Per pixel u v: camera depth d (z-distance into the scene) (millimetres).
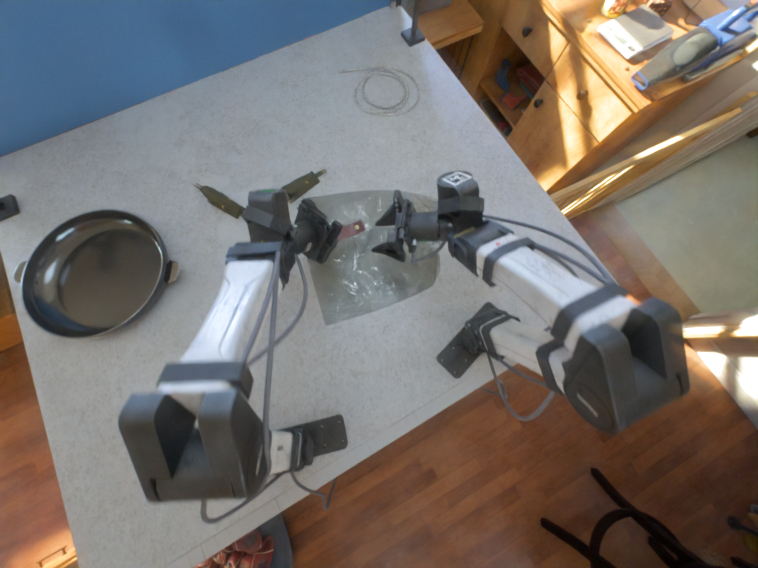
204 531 569
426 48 891
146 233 714
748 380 1400
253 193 410
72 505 577
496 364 658
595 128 1090
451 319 680
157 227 730
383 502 1351
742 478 1396
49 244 675
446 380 645
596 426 298
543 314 337
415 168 783
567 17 1002
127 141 793
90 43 672
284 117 820
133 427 221
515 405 1465
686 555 963
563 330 301
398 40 898
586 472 1393
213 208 745
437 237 508
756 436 1444
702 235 1717
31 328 663
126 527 569
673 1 1027
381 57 880
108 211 687
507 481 1379
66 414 619
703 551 1320
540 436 1430
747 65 974
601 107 1039
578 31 986
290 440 445
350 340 665
